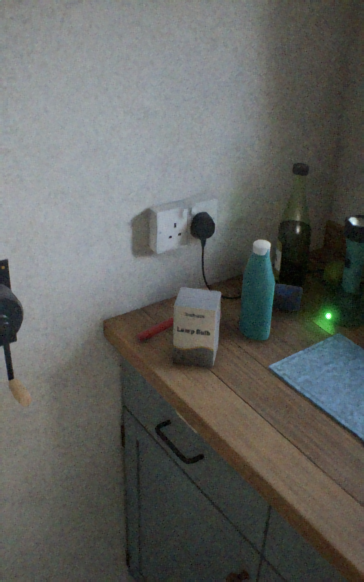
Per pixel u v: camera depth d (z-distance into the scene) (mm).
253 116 1373
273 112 1397
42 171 1166
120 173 1257
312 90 1431
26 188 1163
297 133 1461
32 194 1174
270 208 1514
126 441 1530
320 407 1152
